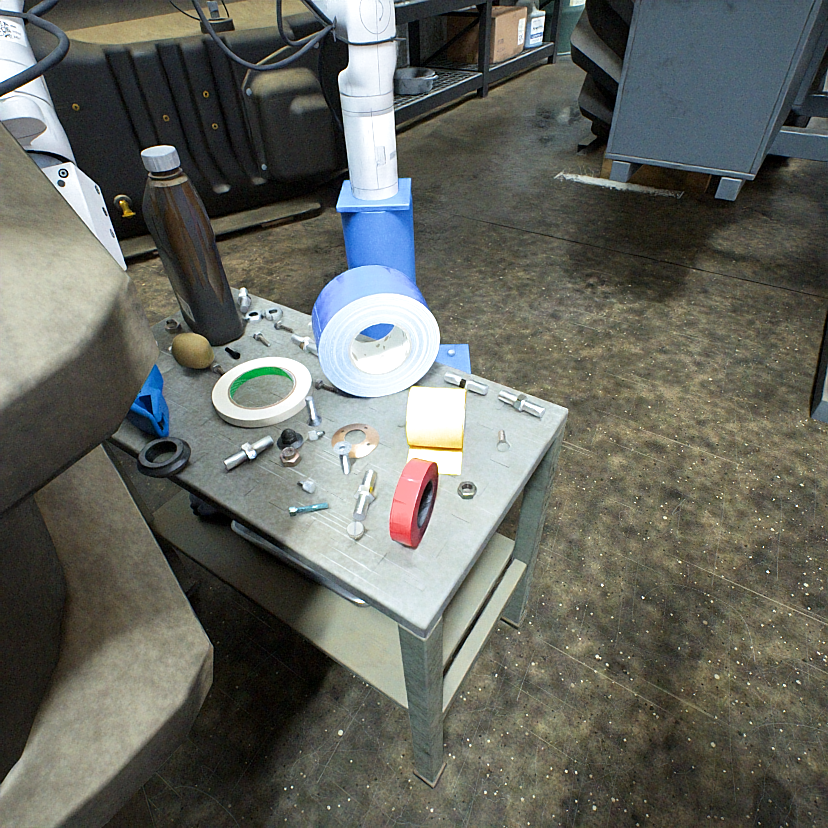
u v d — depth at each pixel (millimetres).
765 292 1704
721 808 738
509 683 869
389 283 564
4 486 195
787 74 959
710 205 2211
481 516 504
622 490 1147
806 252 1887
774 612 938
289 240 2117
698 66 1022
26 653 272
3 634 254
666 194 2311
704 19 977
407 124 3246
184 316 744
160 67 1726
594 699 846
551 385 1410
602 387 1396
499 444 557
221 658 917
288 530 501
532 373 1450
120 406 229
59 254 213
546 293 1750
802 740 794
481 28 3387
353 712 846
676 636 914
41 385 196
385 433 590
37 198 234
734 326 1574
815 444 1222
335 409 623
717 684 855
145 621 352
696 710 829
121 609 347
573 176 2506
